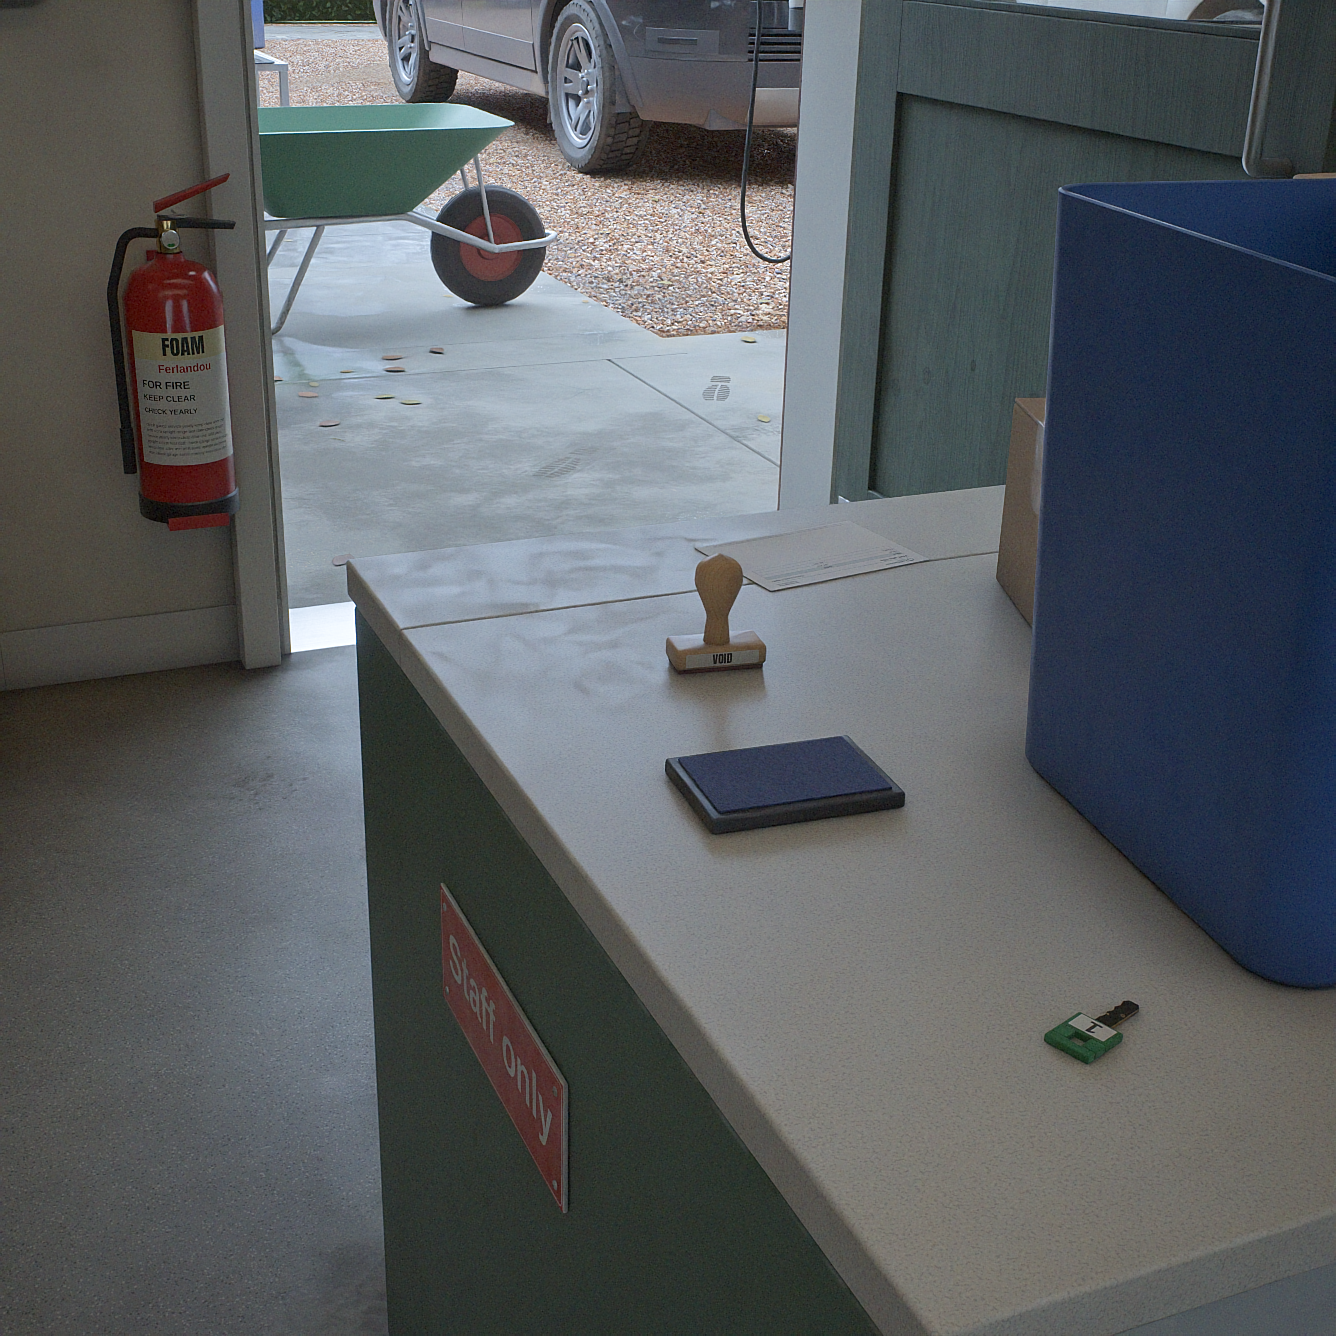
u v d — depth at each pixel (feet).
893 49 9.622
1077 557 3.169
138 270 8.649
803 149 10.822
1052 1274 2.197
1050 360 3.183
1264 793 2.697
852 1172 2.363
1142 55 7.881
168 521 9.005
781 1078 2.547
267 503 9.549
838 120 10.387
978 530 4.790
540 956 3.366
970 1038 2.648
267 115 17.983
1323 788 2.621
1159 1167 2.388
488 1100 3.875
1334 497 2.459
